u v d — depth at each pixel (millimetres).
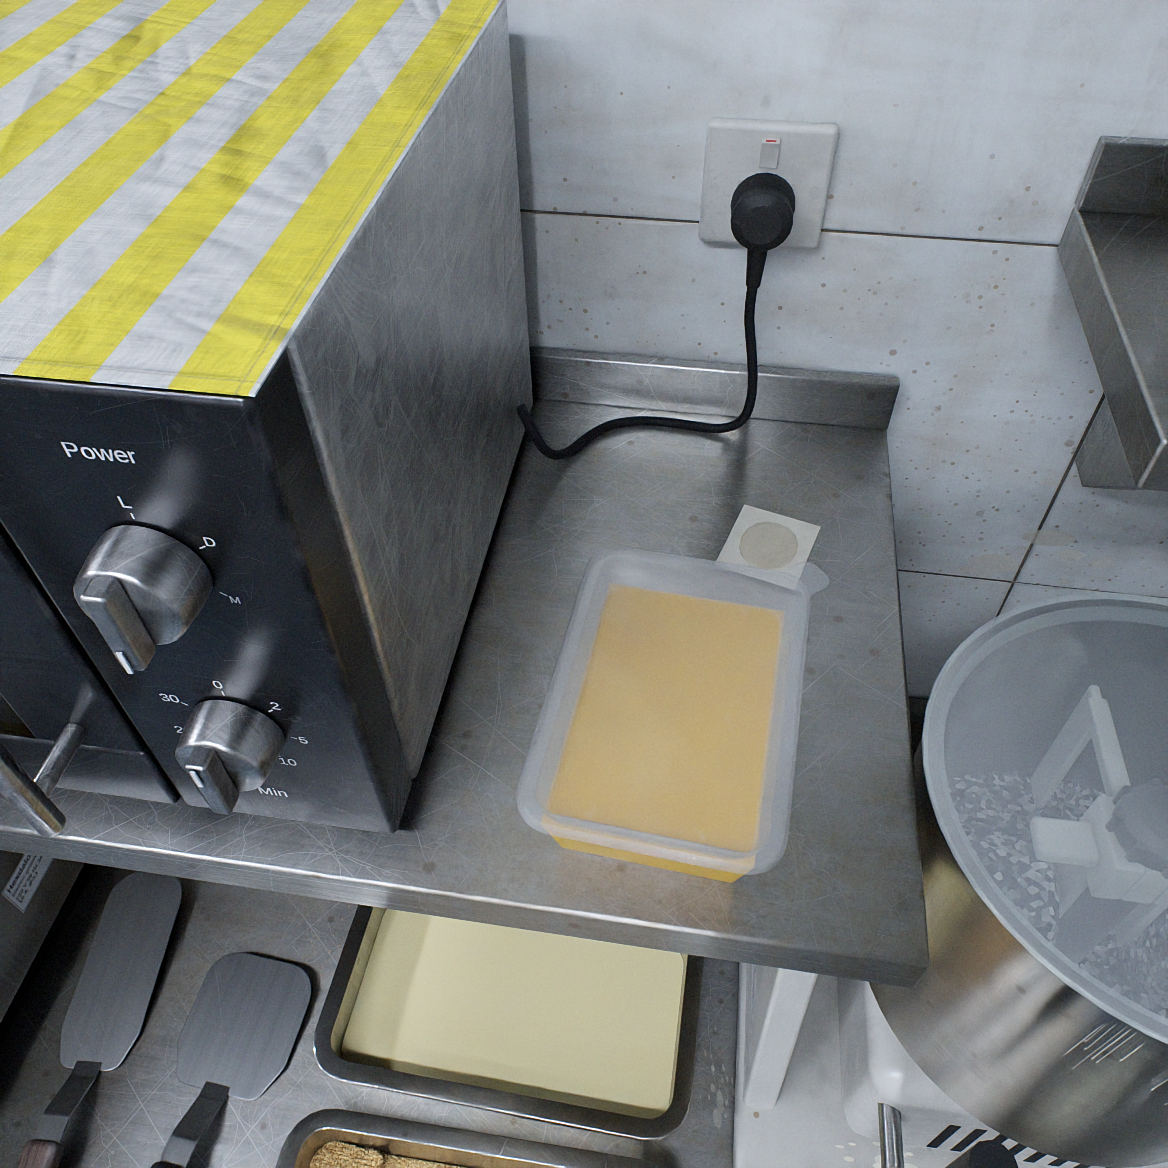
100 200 342
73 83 414
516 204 566
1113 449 630
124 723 425
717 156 567
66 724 432
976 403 680
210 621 353
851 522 628
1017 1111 523
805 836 479
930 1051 556
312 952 874
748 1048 742
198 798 468
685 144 576
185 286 303
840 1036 699
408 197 378
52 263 313
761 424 696
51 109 396
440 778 504
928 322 639
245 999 837
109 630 307
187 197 343
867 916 452
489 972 818
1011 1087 510
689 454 675
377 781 428
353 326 337
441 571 489
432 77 414
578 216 622
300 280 305
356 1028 789
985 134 546
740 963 829
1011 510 747
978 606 831
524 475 662
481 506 561
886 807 490
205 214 334
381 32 451
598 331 684
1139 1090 447
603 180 601
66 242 322
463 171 450
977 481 731
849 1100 654
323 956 871
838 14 513
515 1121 780
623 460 671
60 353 279
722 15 522
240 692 387
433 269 421
